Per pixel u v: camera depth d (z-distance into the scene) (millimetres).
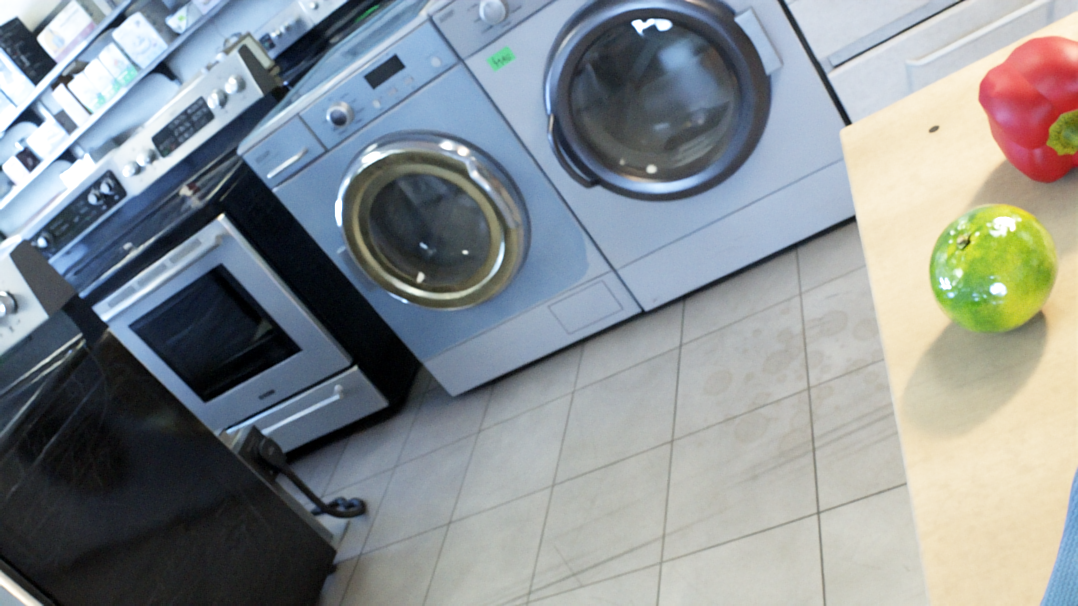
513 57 2098
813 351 1935
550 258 2415
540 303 2507
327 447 3124
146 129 3183
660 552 1761
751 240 2271
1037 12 1840
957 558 373
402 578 2236
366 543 2471
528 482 2222
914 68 1962
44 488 1837
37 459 1849
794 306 2098
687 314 2358
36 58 5686
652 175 2177
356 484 2777
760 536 1634
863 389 1754
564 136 2134
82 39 5374
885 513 1498
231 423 3123
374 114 2251
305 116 2287
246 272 2706
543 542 2008
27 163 6040
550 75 2060
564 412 2365
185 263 2653
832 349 1901
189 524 2108
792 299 2123
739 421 1913
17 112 5729
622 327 2512
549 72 2060
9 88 5645
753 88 1989
